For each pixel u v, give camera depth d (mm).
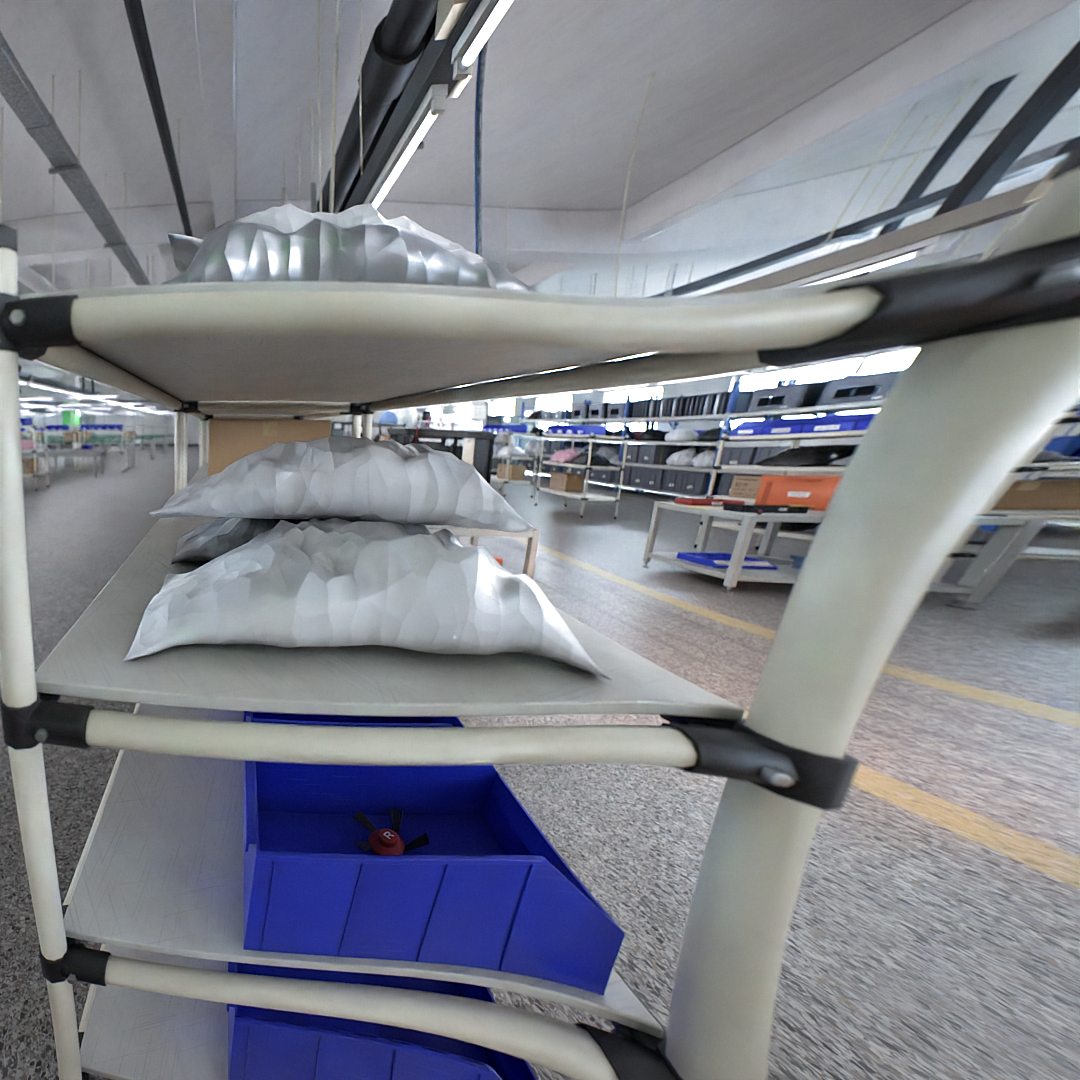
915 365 234
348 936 393
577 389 463
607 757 283
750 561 2986
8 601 334
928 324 219
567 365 463
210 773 700
